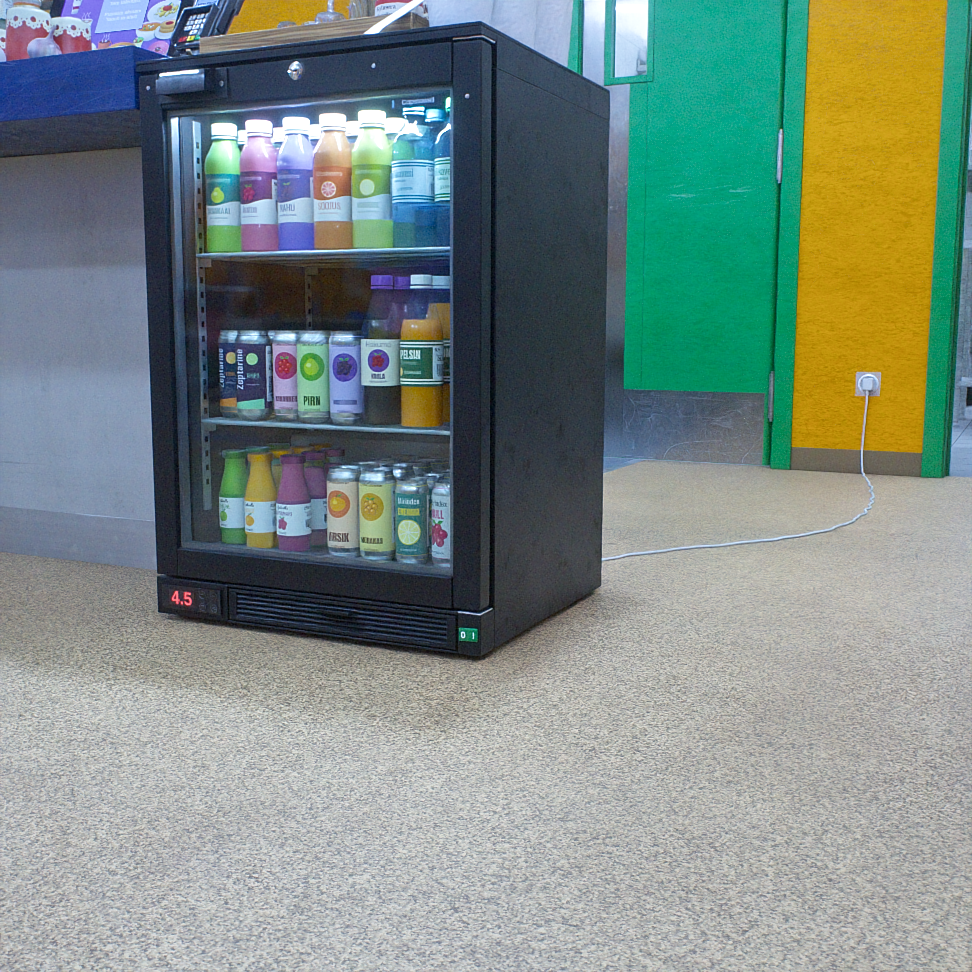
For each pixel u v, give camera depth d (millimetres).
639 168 4123
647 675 1655
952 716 1486
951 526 2894
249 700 1539
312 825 1157
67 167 2319
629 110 4112
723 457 4122
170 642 1817
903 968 903
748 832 1144
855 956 920
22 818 1171
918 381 3804
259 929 958
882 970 900
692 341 4119
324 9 4567
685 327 4123
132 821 1165
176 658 1731
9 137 2132
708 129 4003
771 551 2566
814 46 3812
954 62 3631
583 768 1308
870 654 1765
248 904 999
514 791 1243
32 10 2076
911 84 3702
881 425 3870
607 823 1164
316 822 1164
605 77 4130
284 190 1825
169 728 1432
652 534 2768
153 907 993
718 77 3967
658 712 1498
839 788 1254
